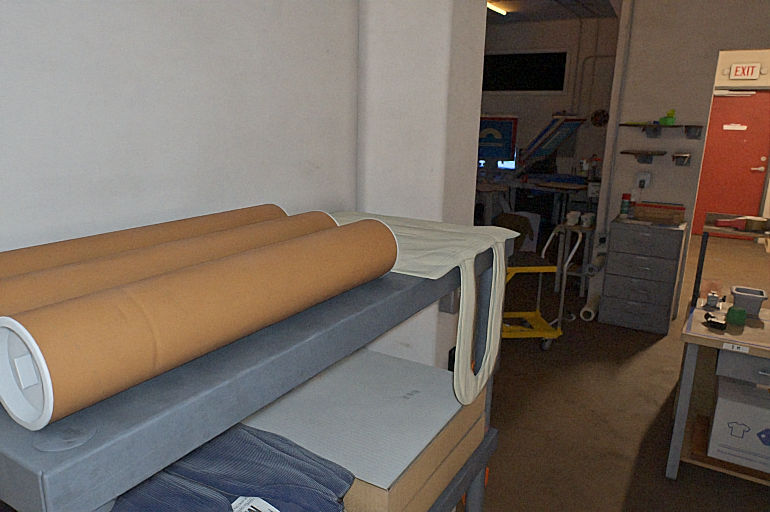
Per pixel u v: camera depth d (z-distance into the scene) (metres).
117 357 0.405
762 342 2.349
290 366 0.538
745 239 7.910
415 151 1.311
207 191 0.936
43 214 0.713
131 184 0.813
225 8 0.912
